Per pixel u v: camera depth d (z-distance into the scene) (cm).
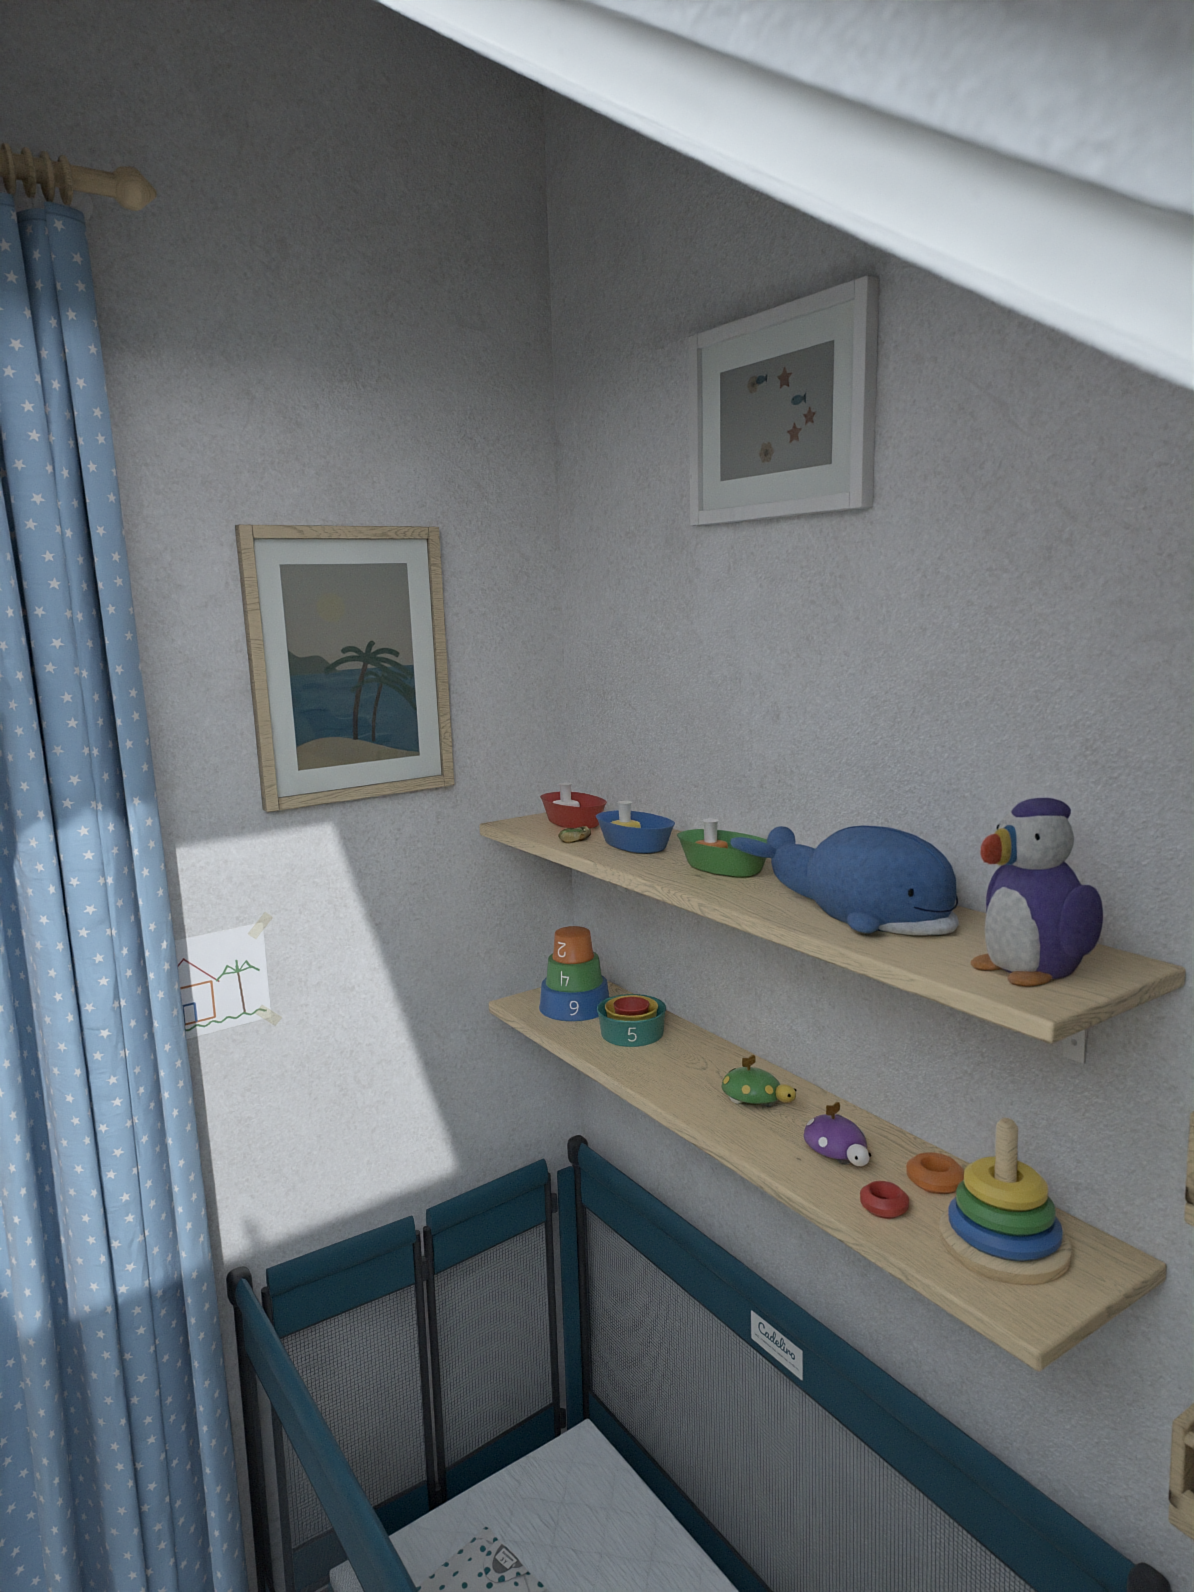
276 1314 158.4
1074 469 99.2
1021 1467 120.6
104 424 121.4
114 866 129.1
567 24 40.7
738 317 132.4
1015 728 107.8
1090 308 25.6
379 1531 112.1
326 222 144.7
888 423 115.7
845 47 29.0
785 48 30.7
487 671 168.4
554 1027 159.6
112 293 131.5
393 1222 166.7
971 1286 99.4
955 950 102.2
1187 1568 105.9
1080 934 91.9
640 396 150.4
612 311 153.1
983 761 111.4
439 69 150.8
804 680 131.1
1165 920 97.8
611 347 154.4
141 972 135.5
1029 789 107.4
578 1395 194.9
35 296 116.3
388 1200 171.8
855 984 131.0
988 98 25.8
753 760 140.9
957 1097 120.4
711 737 147.4
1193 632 92.4
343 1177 166.6
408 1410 179.9
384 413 152.9
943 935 106.6
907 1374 133.1
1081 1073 107.1
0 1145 124.5
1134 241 24.6
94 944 127.9
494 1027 178.8
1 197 112.4
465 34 44.6
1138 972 95.5
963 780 113.7
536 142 160.7
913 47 27.3
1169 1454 105.5
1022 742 107.3
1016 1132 102.0
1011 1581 124.3
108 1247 135.4
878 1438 133.5
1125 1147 104.3
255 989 153.9
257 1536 161.5
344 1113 165.1
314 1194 164.1
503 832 158.7
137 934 134.7
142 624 138.4
